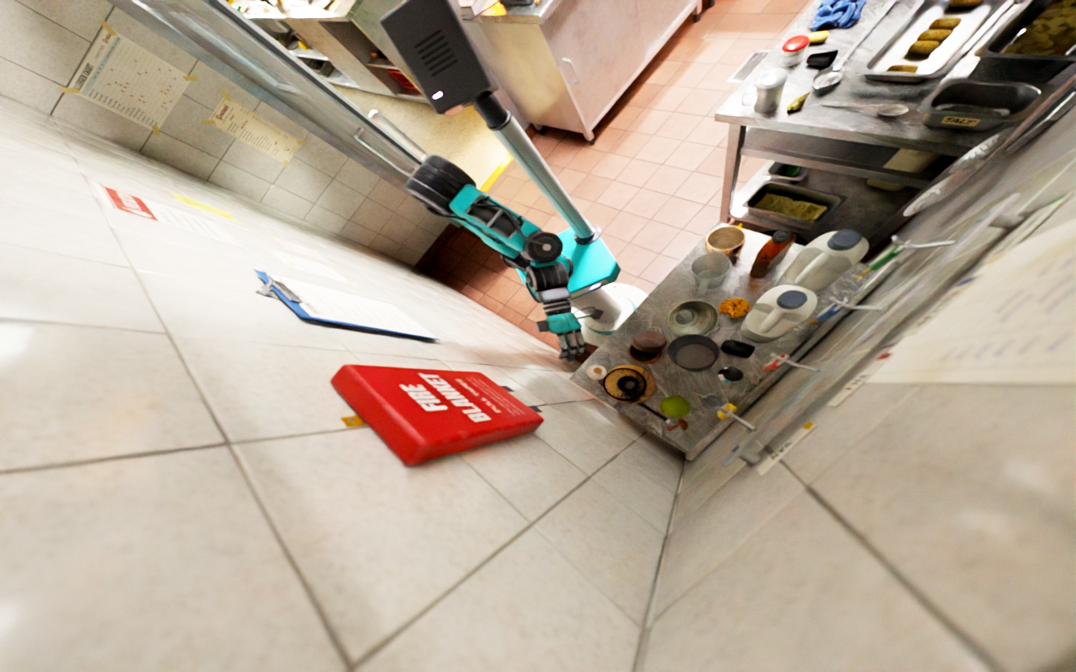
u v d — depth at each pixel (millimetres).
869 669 121
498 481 395
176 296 431
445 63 470
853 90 885
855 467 233
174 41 1202
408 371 482
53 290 328
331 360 474
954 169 738
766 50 1913
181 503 205
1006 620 101
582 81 1831
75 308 319
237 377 340
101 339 298
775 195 1491
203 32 1092
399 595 217
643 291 1900
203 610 165
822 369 410
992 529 126
